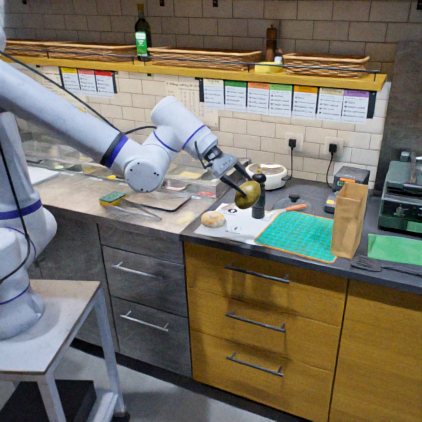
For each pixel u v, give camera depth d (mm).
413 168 1404
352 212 1208
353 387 1433
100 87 1805
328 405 1516
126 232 1531
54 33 2120
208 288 1494
